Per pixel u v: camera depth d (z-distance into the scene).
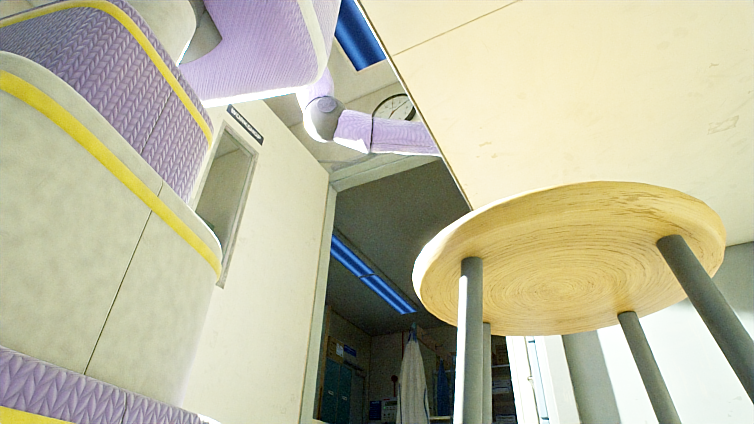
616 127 0.578
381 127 0.800
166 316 0.312
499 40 0.478
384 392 6.140
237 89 0.672
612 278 0.426
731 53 0.475
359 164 2.406
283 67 0.630
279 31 0.583
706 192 0.685
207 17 0.558
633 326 0.484
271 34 0.584
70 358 0.231
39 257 0.219
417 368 3.415
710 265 0.397
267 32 0.581
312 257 2.103
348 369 5.090
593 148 0.613
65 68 0.296
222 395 1.393
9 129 0.215
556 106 0.553
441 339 6.153
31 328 0.211
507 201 0.358
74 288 0.238
